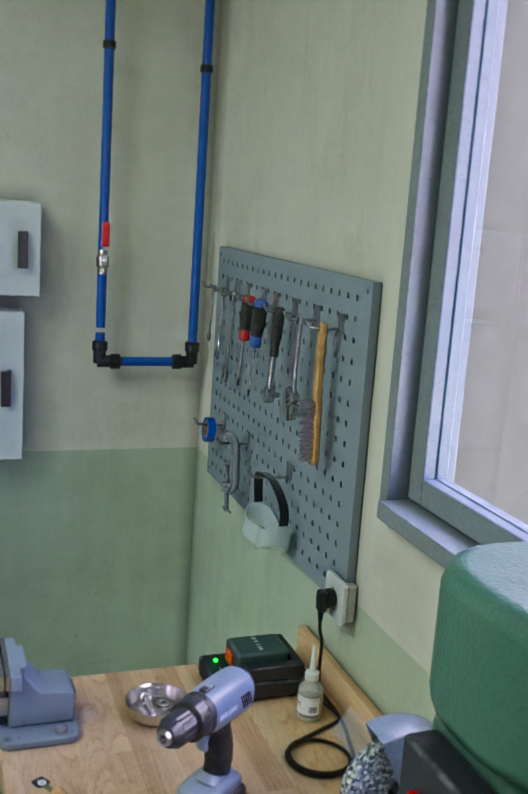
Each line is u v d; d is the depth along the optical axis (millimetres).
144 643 2783
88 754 1543
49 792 1439
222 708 1324
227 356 2221
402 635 1551
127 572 2716
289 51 2010
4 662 1566
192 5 2439
